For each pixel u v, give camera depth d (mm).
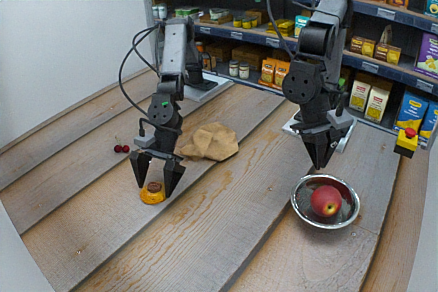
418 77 1504
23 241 586
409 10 1351
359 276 481
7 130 929
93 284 507
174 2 3192
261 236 590
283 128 881
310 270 511
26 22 839
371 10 1521
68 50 1036
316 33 470
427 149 759
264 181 723
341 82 1916
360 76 1972
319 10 514
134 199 698
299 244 564
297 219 618
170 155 647
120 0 1135
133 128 961
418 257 464
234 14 2763
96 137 933
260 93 1106
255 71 2637
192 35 816
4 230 444
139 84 1250
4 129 916
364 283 467
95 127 985
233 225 620
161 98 610
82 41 1073
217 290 496
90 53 1128
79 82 1139
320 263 520
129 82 1279
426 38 1386
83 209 675
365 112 1888
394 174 697
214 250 570
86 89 1182
